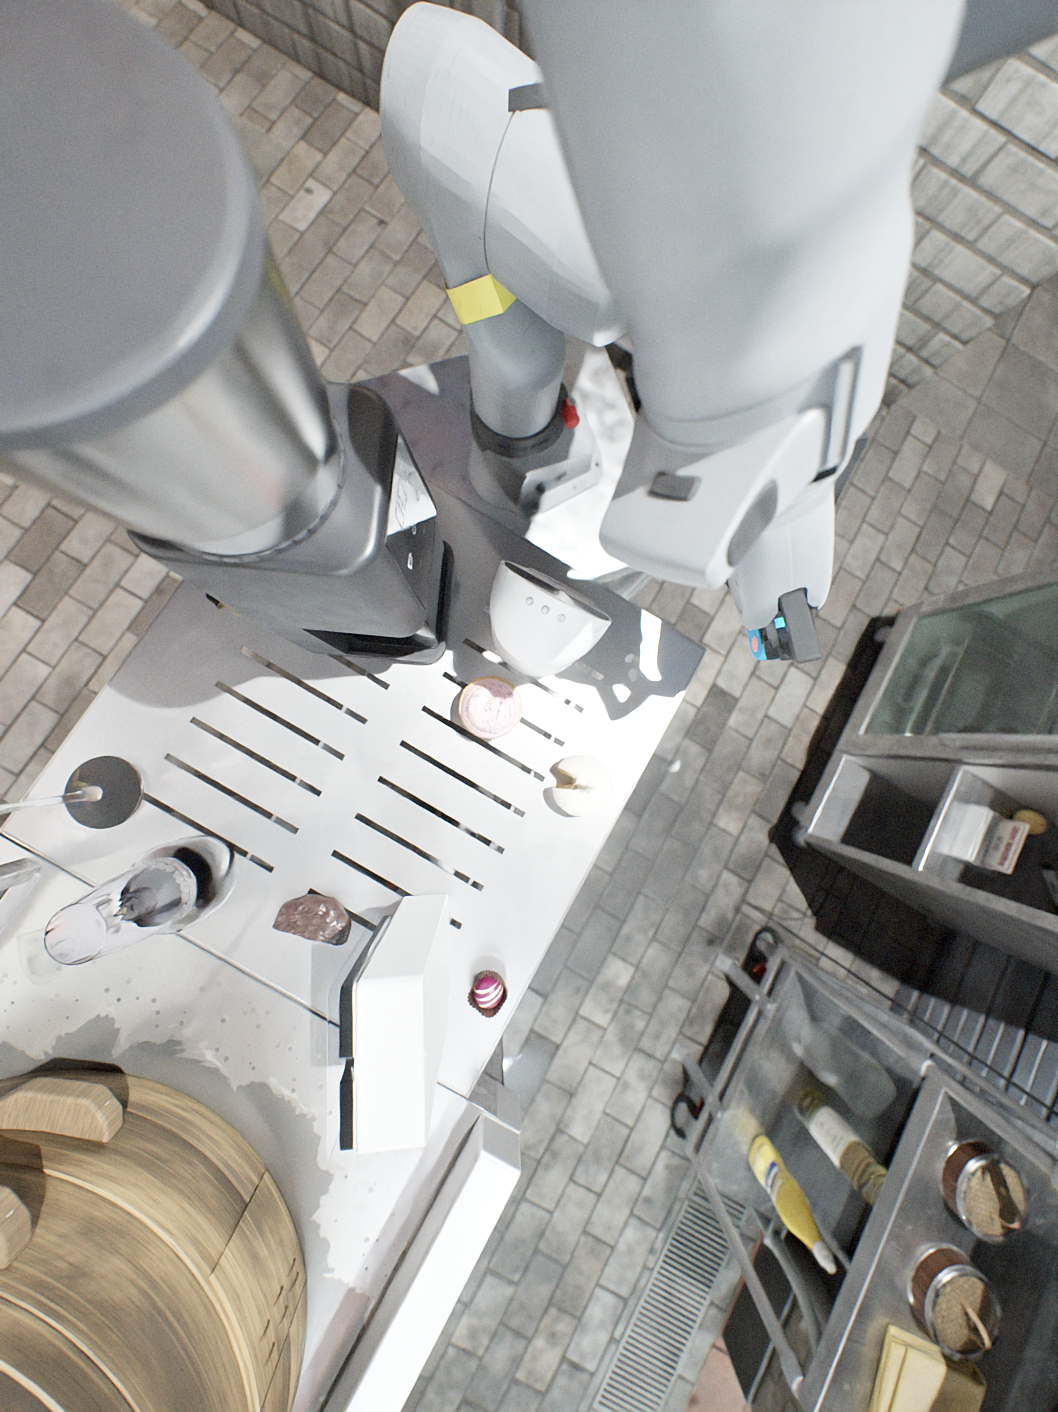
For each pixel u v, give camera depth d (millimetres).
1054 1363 680
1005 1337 678
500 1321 1118
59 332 95
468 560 424
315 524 197
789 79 78
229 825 383
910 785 1100
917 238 1033
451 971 388
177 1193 305
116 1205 282
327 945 381
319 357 1317
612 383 673
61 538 1206
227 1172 335
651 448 174
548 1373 1114
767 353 123
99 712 383
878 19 74
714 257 102
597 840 409
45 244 96
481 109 265
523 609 305
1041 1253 695
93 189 98
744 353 124
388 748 401
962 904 795
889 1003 1278
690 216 97
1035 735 711
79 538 1208
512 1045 1179
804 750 1330
